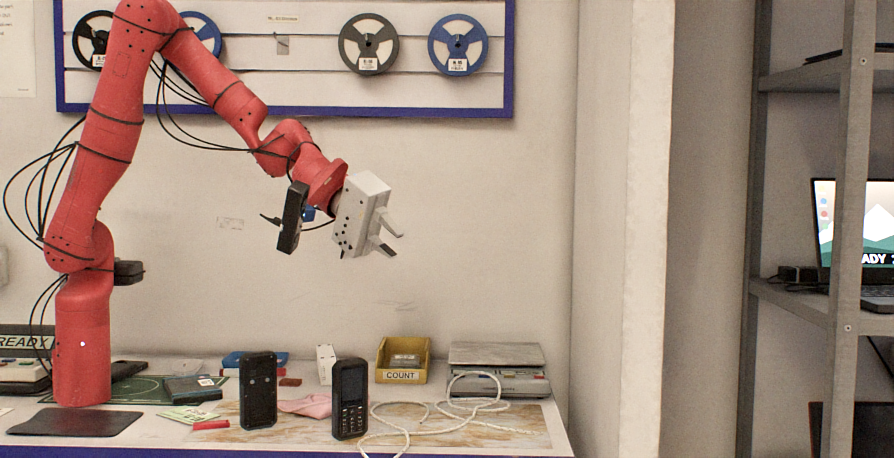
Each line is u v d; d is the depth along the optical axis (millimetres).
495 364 1677
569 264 1873
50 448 1322
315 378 1738
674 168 1849
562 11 1824
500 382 1598
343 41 1783
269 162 1463
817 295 1628
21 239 1895
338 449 1323
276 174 1481
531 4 1825
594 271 1535
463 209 1867
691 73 1830
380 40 1782
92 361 1520
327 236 1879
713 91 1833
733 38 1822
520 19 1828
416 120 1852
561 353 1891
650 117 1219
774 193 1850
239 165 1869
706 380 1890
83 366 1512
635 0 1204
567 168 1854
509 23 1806
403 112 1827
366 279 1886
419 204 1868
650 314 1244
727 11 1817
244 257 1887
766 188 1849
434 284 1884
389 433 1385
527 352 1763
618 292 1287
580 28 1785
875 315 1426
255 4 1815
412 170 1862
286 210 1321
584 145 1695
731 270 1867
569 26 1827
